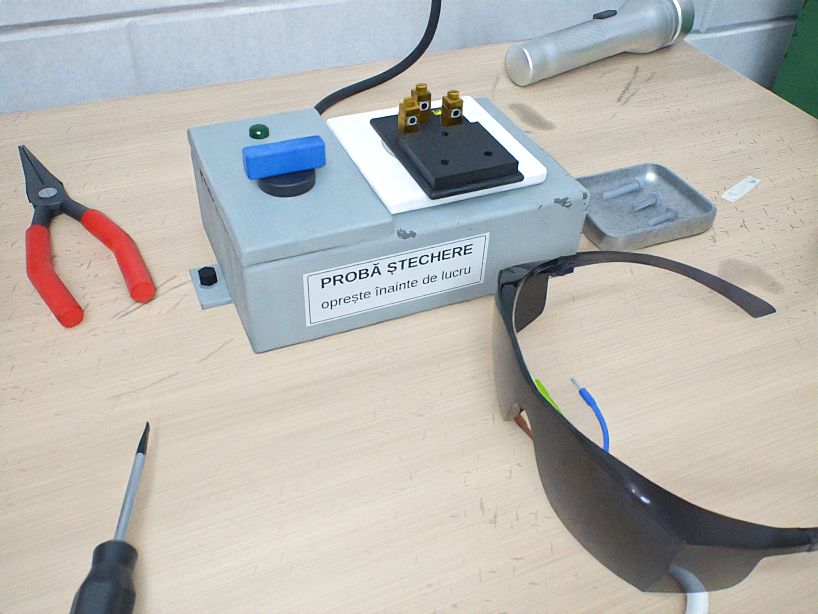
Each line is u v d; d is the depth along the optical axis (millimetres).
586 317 382
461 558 281
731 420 335
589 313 385
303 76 575
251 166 337
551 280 403
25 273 394
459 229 355
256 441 318
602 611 267
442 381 347
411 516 293
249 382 342
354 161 374
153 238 419
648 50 614
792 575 280
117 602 248
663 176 468
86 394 334
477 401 338
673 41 621
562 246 389
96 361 349
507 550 284
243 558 278
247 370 348
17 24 518
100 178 462
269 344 353
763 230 444
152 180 463
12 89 542
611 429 329
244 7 569
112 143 493
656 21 596
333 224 330
